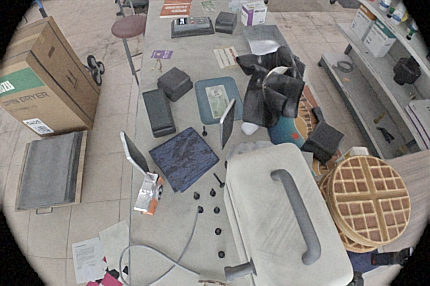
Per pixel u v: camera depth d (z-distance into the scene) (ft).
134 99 6.338
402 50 4.509
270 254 0.797
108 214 4.549
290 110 2.134
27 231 4.226
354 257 1.441
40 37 3.716
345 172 1.193
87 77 5.734
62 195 4.249
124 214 4.557
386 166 1.202
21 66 3.389
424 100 3.744
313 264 0.769
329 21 8.757
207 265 1.455
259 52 2.683
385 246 1.475
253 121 1.997
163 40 2.861
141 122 2.124
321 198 0.922
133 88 6.585
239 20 3.119
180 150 1.915
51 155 4.805
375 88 5.731
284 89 2.067
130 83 6.713
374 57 4.859
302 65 2.442
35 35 3.674
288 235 0.832
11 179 4.920
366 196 1.120
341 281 0.734
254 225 0.865
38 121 4.950
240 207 0.942
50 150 4.881
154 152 1.892
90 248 4.145
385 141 4.894
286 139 1.995
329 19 8.854
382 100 5.528
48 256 3.978
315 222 0.856
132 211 1.660
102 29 8.545
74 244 4.170
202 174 1.802
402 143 4.854
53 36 4.185
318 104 2.233
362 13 4.940
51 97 4.312
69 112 4.887
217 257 1.484
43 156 4.794
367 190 1.128
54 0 11.000
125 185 4.916
